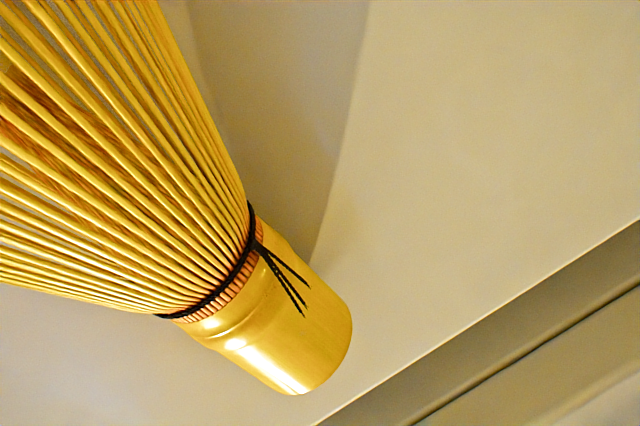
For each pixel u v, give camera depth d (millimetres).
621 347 211
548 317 236
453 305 173
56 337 151
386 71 136
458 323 177
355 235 155
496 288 173
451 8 132
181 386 167
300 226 150
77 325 151
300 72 132
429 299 170
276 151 139
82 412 164
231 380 169
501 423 216
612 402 210
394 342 175
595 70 146
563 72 145
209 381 168
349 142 142
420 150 147
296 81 132
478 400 228
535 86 145
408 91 139
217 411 174
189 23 122
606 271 237
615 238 245
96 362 157
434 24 133
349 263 159
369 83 136
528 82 144
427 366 253
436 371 248
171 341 159
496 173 155
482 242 164
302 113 136
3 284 141
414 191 152
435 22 133
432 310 172
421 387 247
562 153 156
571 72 145
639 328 212
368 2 128
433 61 137
